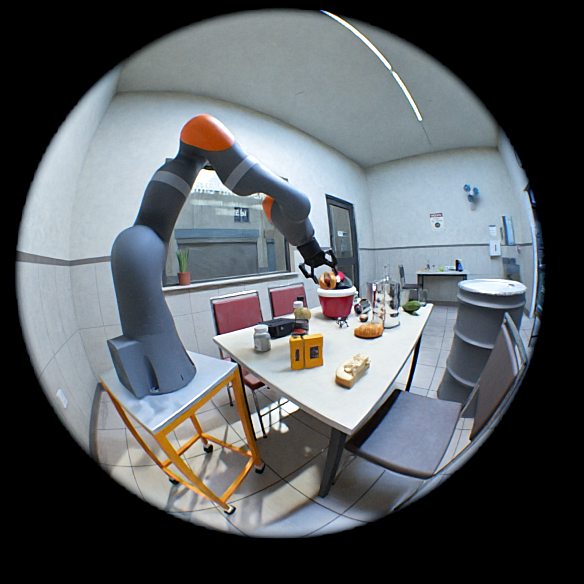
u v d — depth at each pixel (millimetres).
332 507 300
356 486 410
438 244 2906
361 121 2200
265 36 682
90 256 1025
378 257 4076
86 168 858
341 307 942
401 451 308
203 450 714
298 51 932
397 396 598
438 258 2938
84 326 954
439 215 2789
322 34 615
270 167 2217
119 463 315
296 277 2498
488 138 1052
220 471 569
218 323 1165
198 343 1684
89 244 1012
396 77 988
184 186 450
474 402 483
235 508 303
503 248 1650
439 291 2959
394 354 514
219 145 444
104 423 594
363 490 366
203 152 456
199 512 217
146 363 365
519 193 851
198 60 872
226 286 1891
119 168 1113
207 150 447
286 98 1799
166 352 407
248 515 270
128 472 286
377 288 767
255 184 518
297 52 949
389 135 2434
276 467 632
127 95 872
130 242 341
